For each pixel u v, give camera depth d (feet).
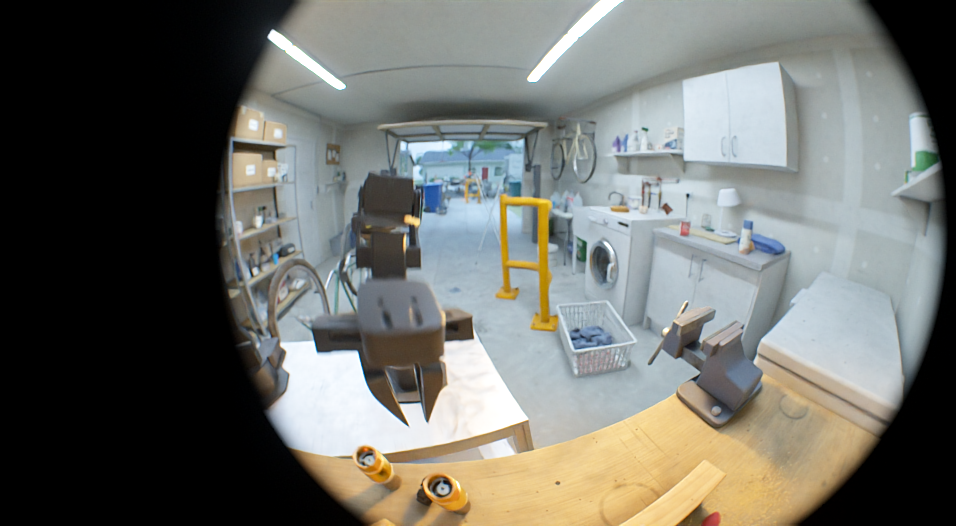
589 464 0.818
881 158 2.117
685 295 5.477
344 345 0.372
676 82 7.226
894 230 1.980
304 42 2.124
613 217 6.977
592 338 6.134
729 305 4.339
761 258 3.928
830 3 1.482
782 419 0.837
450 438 1.120
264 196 3.808
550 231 17.547
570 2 3.944
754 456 0.672
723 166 6.166
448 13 3.723
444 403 1.427
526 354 5.640
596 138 12.369
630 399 4.272
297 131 5.501
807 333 1.771
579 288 9.663
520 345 5.976
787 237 4.538
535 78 8.585
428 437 1.064
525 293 8.973
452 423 1.258
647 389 4.532
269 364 0.672
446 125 10.970
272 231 4.370
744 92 4.214
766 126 3.925
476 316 7.082
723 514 0.415
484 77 8.407
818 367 1.258
